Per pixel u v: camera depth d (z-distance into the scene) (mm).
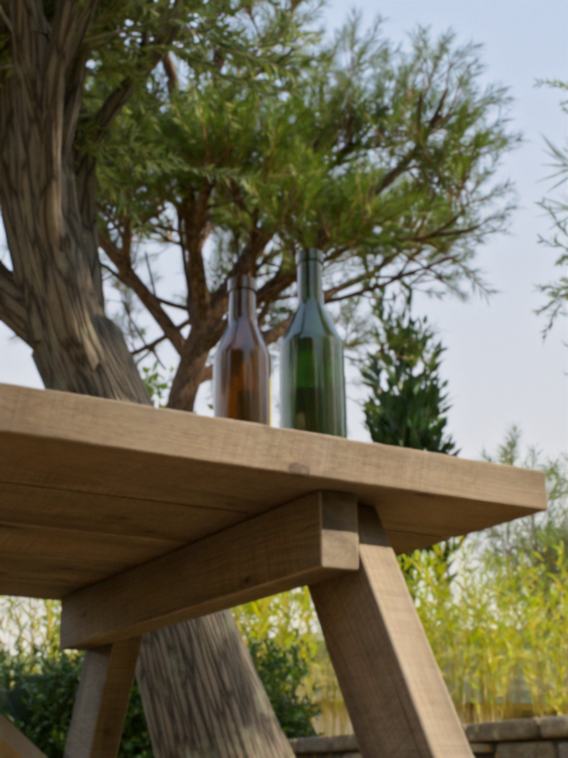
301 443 986
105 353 3616
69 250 3501
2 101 3743
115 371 3593
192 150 15852
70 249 3633
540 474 1112
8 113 3713
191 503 1071
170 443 925
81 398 897
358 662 1004
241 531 1138
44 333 3643
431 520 1141
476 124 16857
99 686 1515
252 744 3292
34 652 7007
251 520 1123
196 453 934
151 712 3340
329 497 1023
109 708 1512
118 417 908
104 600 1430
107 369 3571
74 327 3517
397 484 1025
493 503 1077
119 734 1527
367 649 994
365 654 996
